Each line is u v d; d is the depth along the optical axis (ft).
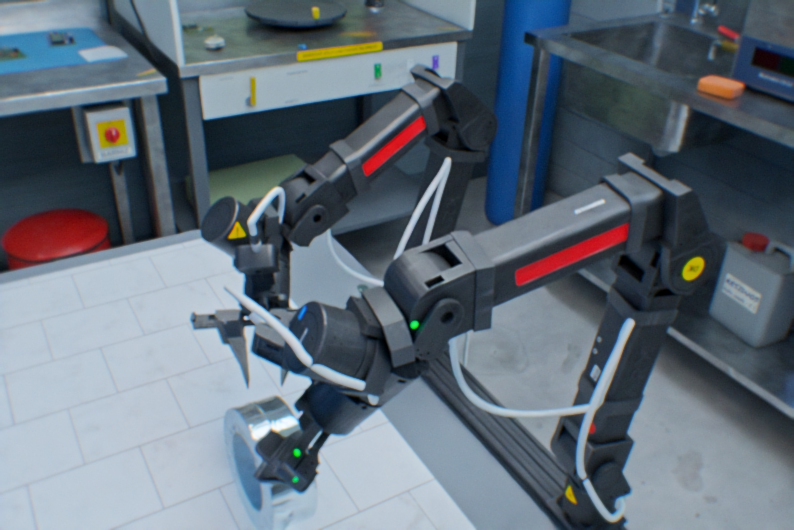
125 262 4.603
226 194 7.879
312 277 4.546
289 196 3.037
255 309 2.045
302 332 2.020
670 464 6.570
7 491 3.069
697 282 2.348
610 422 2.616
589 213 2.152
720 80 6.032
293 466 2.109
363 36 7.127
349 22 7.562
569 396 7.285
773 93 5.940
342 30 7.285
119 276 4.467
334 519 3.013
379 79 7.222
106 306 4.201
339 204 3.090
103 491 3.088
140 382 3.669
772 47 5.839
